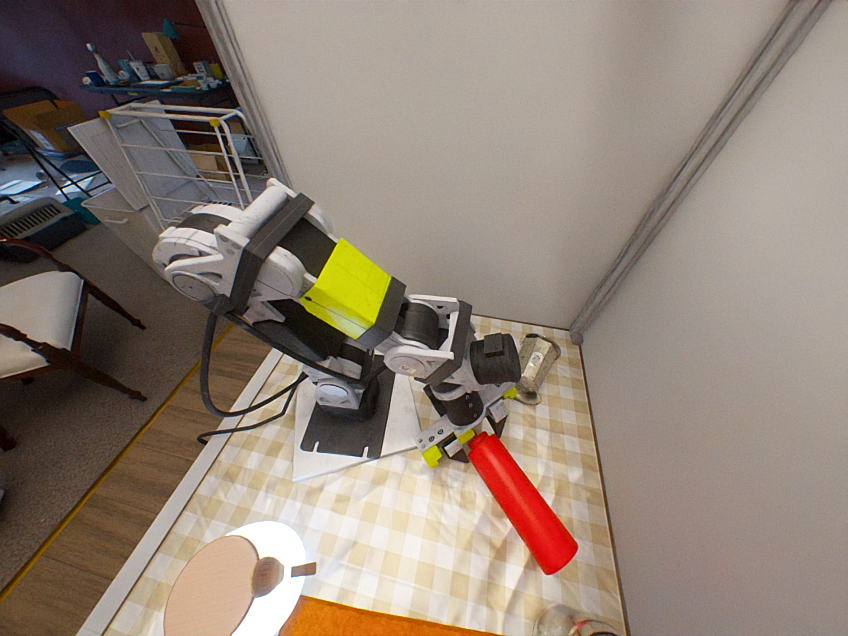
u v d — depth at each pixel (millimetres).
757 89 267
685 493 280
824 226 203
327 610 332
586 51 286
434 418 482
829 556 173
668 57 277
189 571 268
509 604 336
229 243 186
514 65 306
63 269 1218
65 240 2110
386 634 319
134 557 367
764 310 235
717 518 245
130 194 1315
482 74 318
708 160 316
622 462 384
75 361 1030
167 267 215
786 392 210
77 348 1066
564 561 321
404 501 404
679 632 262
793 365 208
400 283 293
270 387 521
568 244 454
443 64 319
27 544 964
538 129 346
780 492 203
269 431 469
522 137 356
